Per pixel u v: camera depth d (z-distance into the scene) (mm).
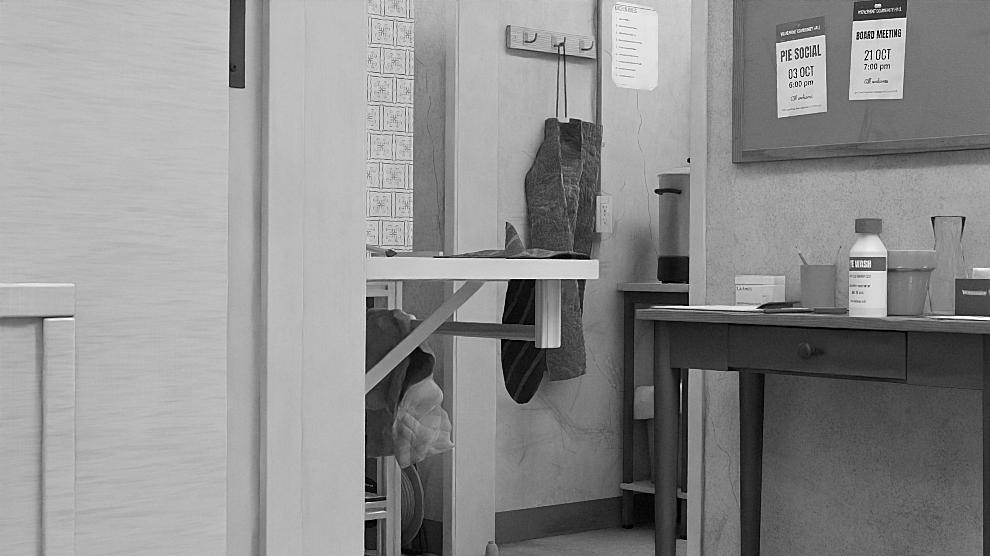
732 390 3677
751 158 3604
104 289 1023
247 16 1155
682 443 4824
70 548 1002
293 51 1169
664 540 3367
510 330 1591
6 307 970
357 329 1223
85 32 1012
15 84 979
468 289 1570
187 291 1066
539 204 4753
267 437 1158
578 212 4844
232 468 1151
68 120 1004
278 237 1162
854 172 3408
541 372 1609
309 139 1192
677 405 3377
